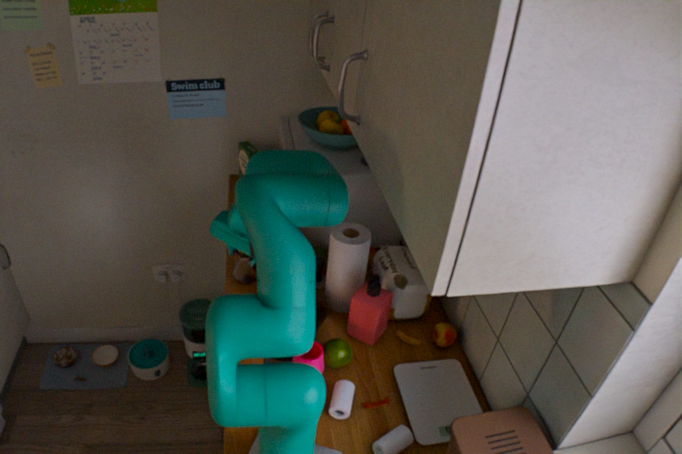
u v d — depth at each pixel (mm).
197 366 2142
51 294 2014
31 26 1370
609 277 610
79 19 1393
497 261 550
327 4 1201
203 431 1891
